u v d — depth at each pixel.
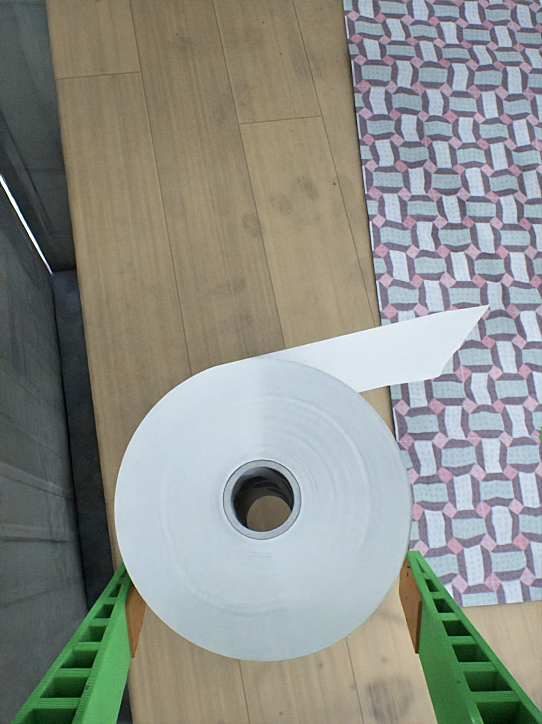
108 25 0.310
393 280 0.285
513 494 0.262
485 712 0.121
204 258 0.280
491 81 0.320
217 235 0.284
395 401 0.269
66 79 0.299
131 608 0.154
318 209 0.293
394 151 0.305
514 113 0.319
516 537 0.257
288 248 0.286
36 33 0.624
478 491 0.261
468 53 0.324
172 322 0.270
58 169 0.844
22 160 0.812
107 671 0.134
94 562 0.996
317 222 0.291
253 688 0.233
